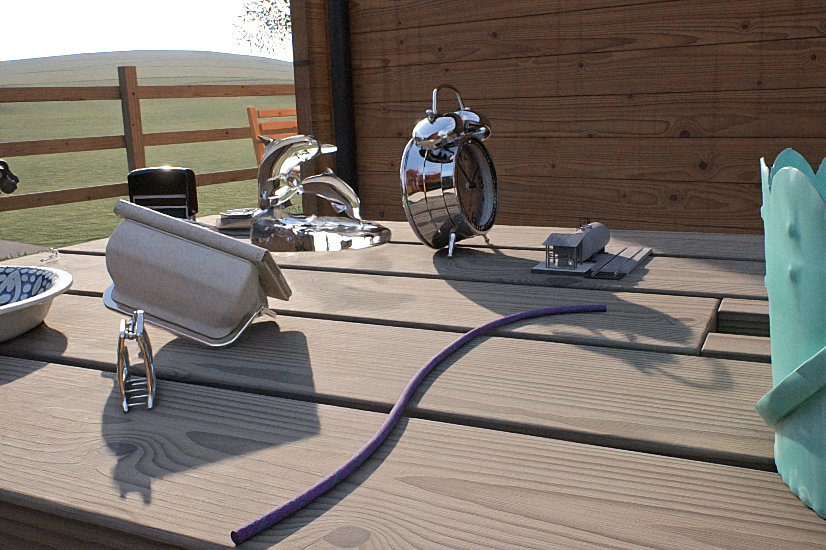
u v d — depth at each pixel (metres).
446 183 0.768
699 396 0.416
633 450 0.367
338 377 0.464
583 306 0.581
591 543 0.283
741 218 1.990
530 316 0.570
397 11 2.505
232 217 1.024
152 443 0.380
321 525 0.301
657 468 0.337
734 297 0.616
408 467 0.346
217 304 0.518
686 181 2.058
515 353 0.496
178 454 0.367
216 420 0.405
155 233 0.535
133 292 0.538
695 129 2.018
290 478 0.340
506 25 2.284
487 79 2.355
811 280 0.277
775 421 0.318
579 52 2.167
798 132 1.876
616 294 0.631
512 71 2.300
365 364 0.485
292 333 0.556
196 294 0.522
